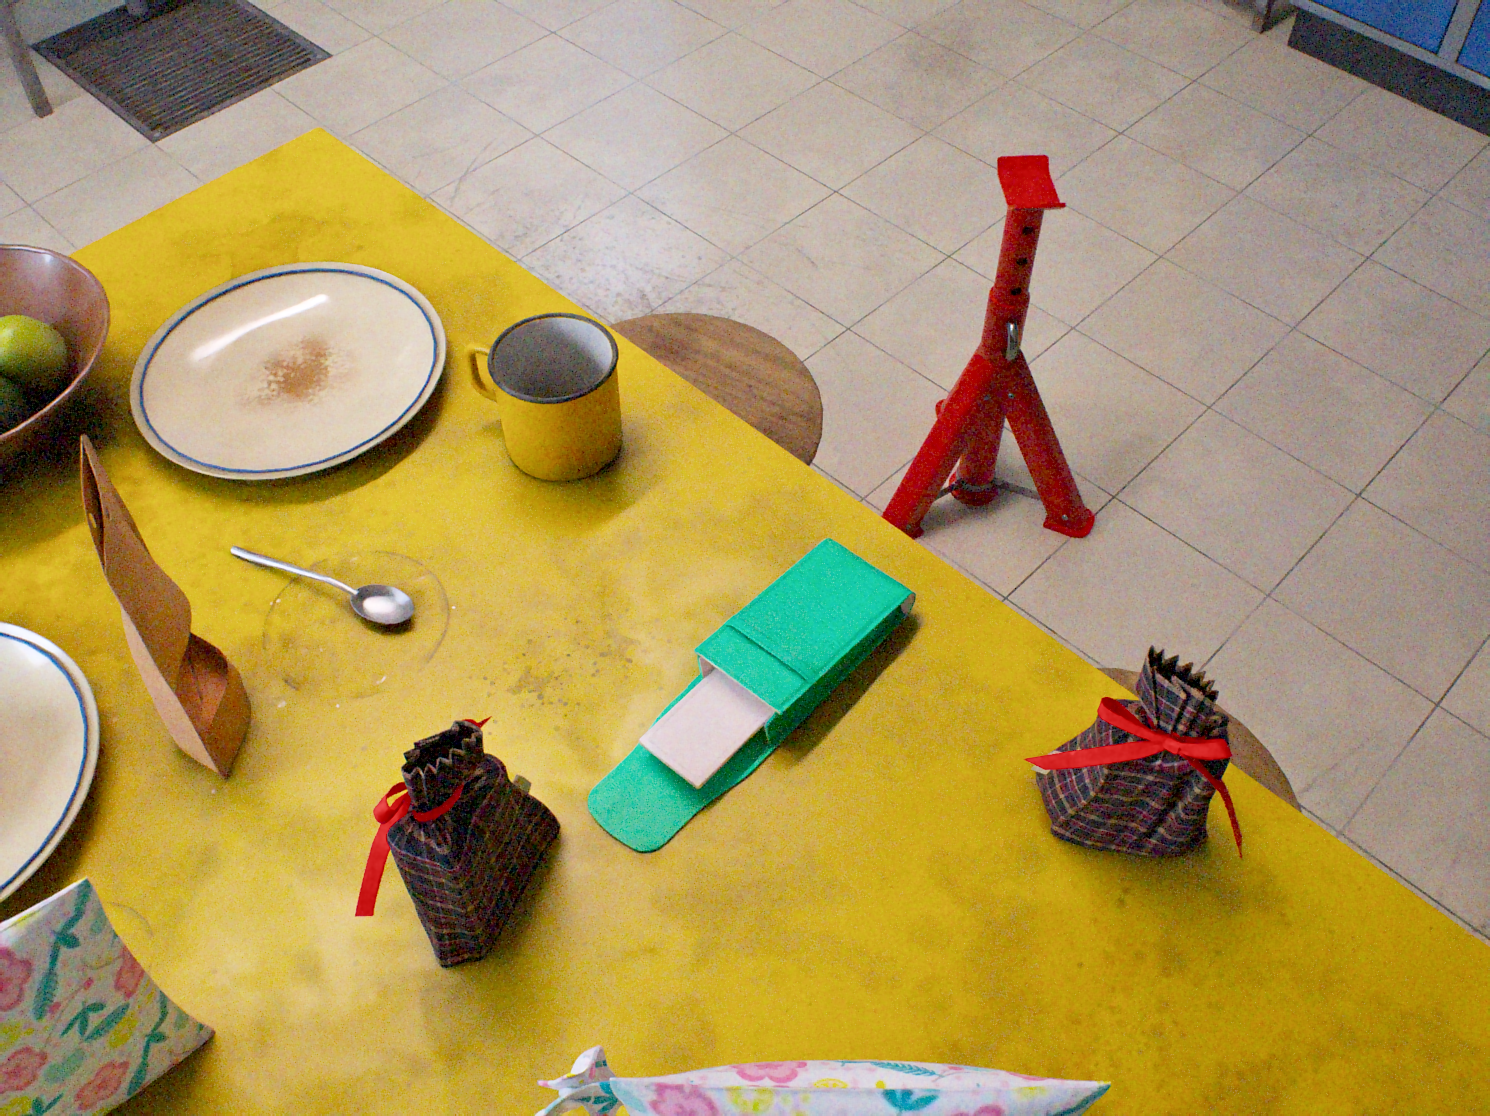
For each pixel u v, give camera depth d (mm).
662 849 779
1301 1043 707
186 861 773
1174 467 1968
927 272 2237
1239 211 2343
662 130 2487
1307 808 1624
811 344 2129
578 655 863
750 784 805
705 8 2756
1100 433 2010
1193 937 745
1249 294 2206
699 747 801
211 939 744
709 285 2216
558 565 908
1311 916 752
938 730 828
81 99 2568
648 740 804
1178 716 680
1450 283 2228
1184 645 1773
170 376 1003
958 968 734
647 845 778
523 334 938
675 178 2396
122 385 1015
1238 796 799
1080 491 1939
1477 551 1871
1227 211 2343
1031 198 1539
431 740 647
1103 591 1828
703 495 946
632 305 2186
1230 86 2587
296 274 1066
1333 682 1736
